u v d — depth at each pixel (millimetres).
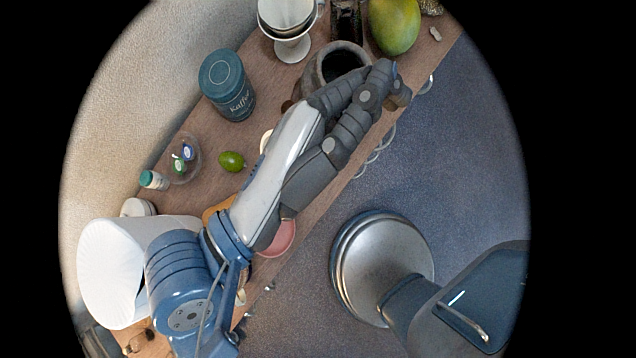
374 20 441
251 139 548
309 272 1409
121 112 415
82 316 680
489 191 1270
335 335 1389
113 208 561
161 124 533
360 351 1370
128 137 471
